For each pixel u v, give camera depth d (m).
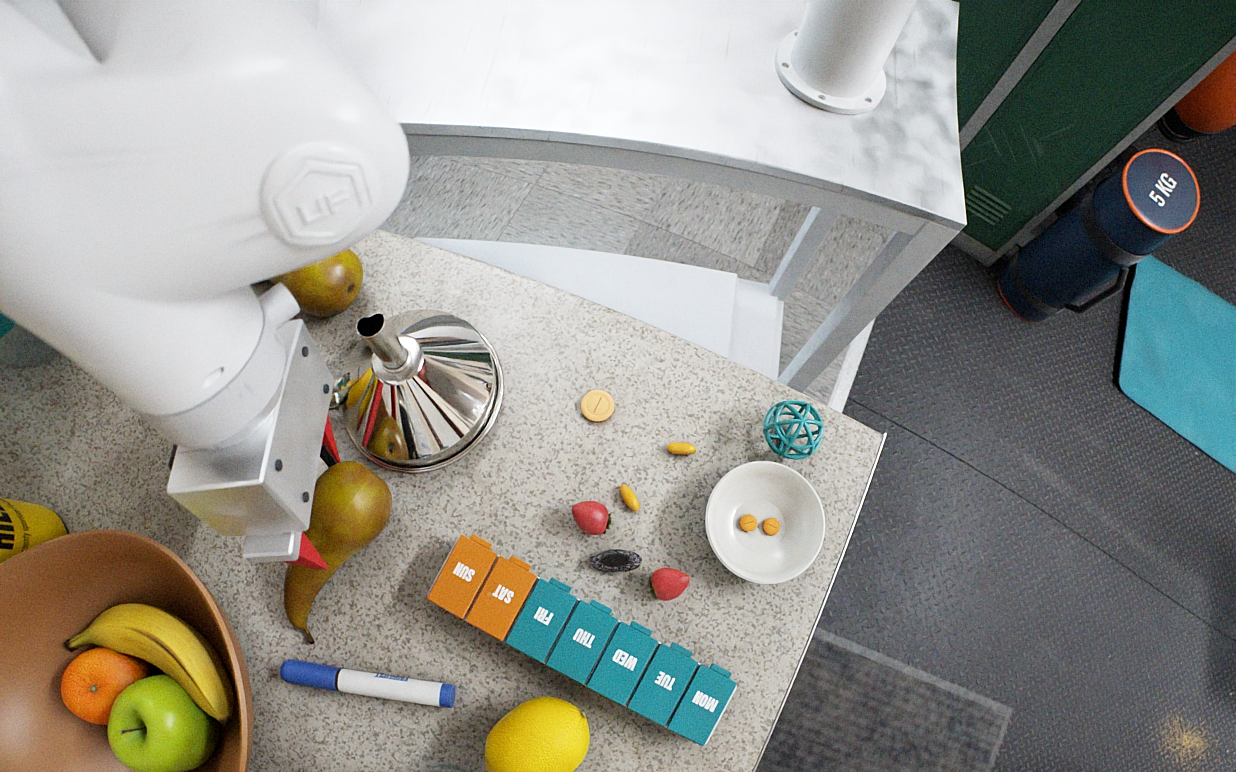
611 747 0.447
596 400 0.453
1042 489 1.500
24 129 0.127
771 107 0.514
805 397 0.477
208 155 0.139
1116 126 0.973
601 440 0.457
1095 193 1.108
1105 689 1.499
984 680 1.452
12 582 0.329
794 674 0.464
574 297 0.461
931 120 0.536
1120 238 1.093
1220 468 1.602
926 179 0.529
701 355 0.469
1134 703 1.512
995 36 0.922
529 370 0.454
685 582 0.436
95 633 0.358
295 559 0.316
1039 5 0.866
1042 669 1.474
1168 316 1.602
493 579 0.415
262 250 0.170
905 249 0.605
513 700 0.441
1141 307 1.587
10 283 0.144
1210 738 1.547
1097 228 1.114
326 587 0.429
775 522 0.457
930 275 1.497
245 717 0.338
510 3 0.490
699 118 0.504
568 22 0.496
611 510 0.456
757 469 0.444
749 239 1.441
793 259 1.120
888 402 1.457
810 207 1.467
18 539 0.361
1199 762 1.538
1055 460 1.511
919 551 1.446
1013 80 0.974
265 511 0.278
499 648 0.442
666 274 1.152
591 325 0.461
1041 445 1.508
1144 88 0.911
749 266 1.436
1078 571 1.503
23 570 0.328
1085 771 1.481
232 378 0.217
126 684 0.360
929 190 0.528
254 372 0.228
